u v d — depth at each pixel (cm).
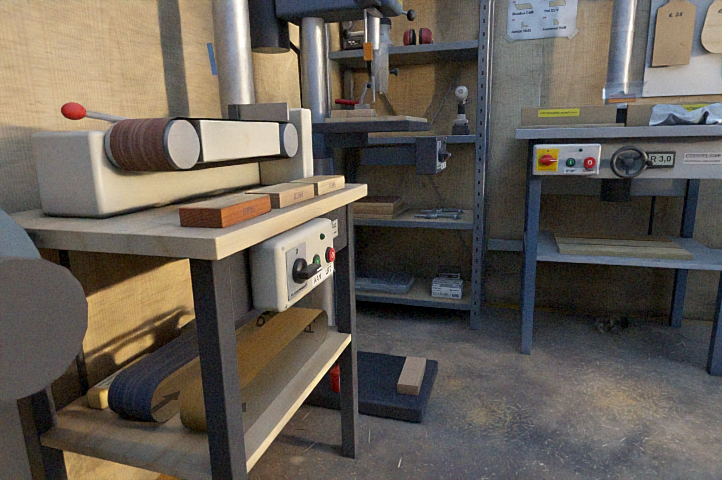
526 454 132.5
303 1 139.5
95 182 74.0
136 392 84.7
